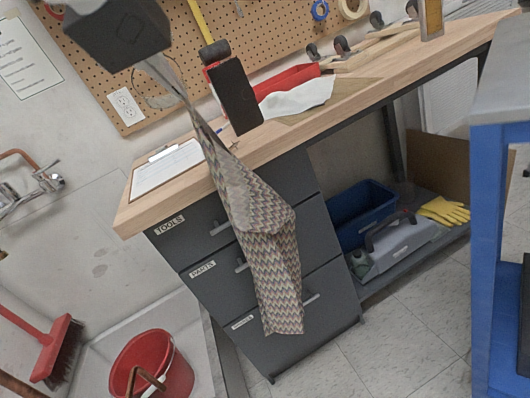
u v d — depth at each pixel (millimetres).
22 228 976
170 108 979
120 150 994
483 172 331
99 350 1241
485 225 372
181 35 906
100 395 1129
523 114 276
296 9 996
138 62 368
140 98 935
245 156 590
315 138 677
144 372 787
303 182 702
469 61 1234
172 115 1010
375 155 1407
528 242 1085
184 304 1305
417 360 910
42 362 916
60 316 1101
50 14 742
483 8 1159
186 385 1052
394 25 984
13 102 839
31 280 1055
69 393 1040
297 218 739
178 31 899
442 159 1251
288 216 609
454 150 1176
